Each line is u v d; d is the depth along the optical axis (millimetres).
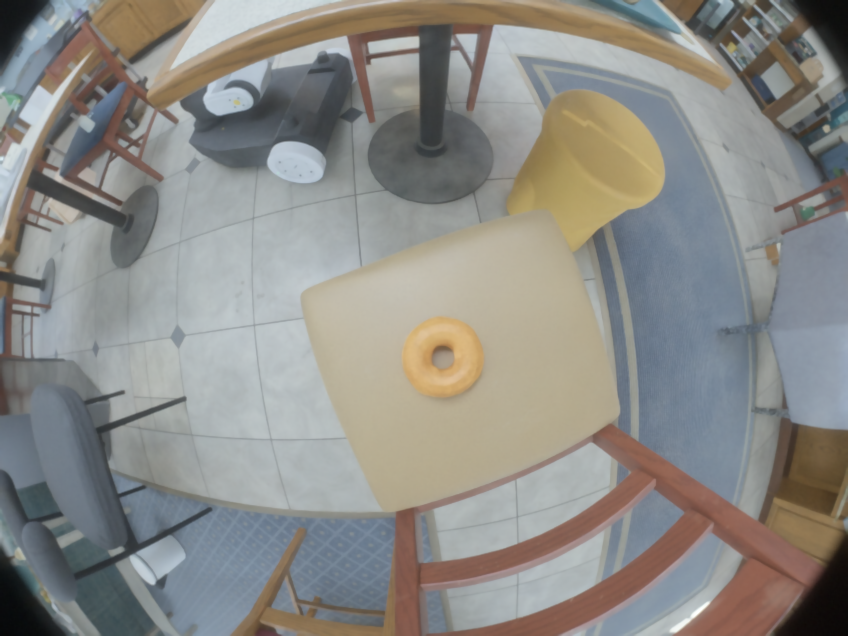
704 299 865
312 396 839
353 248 891
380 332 376
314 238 896
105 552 531
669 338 849
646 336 851
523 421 361
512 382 367
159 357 851
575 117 507
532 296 384
